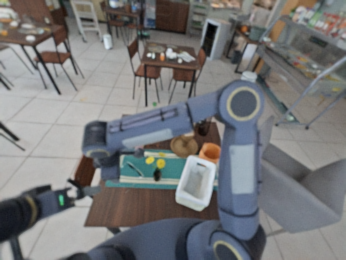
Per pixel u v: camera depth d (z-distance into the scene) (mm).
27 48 3283
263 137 1316
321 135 2586
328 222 939
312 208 966
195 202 699
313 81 1986
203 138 1150
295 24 2508
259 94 276
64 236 1240
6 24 2088
